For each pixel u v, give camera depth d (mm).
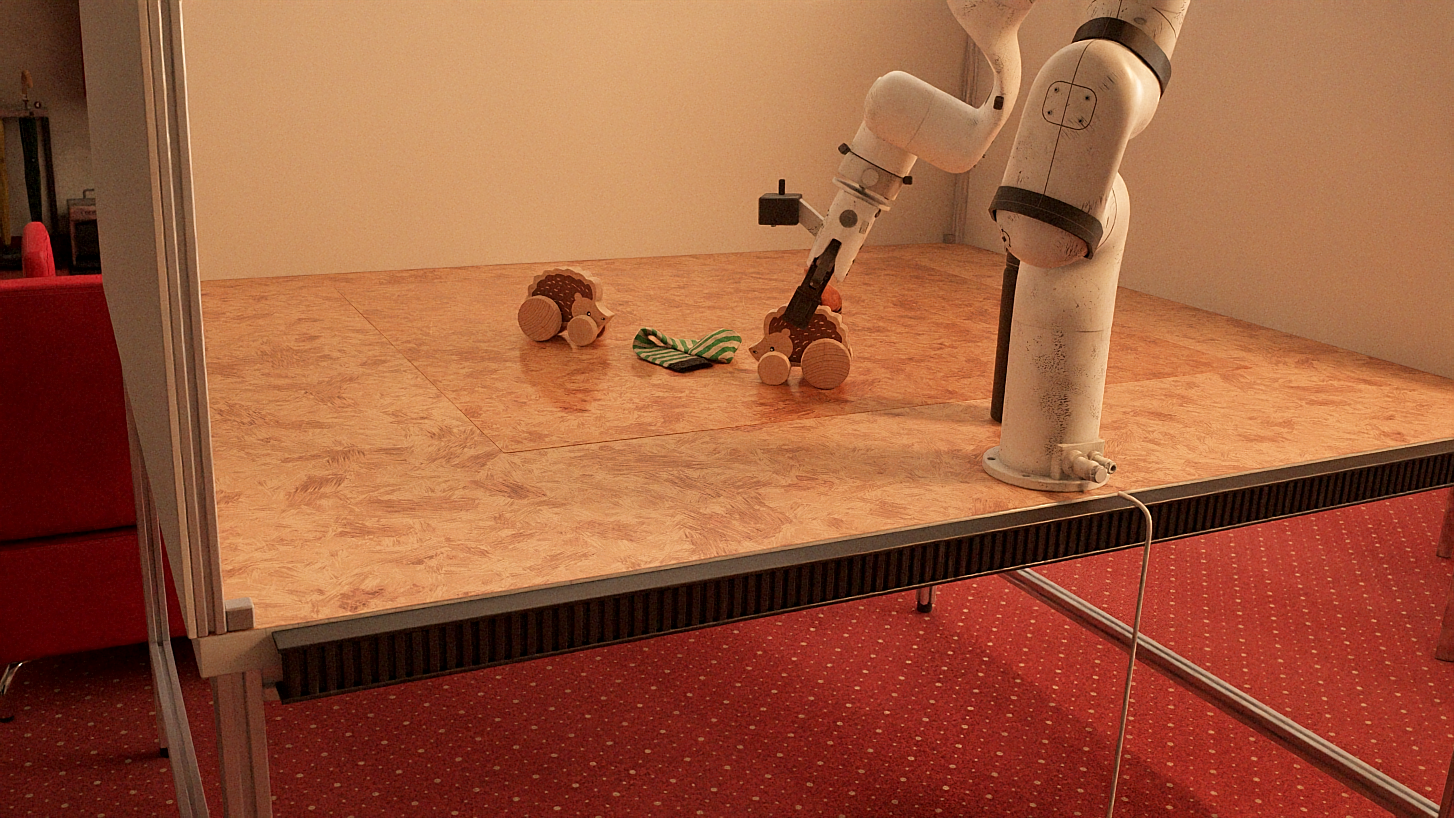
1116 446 1435
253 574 1037
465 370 1636
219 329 1798
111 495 2308
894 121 1438
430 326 1852
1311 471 1385
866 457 1369
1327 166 1921
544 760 2284
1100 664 2700
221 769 996
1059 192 1157
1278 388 1695
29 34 6062
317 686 947
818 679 2601
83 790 2136
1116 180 1239
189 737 1902
